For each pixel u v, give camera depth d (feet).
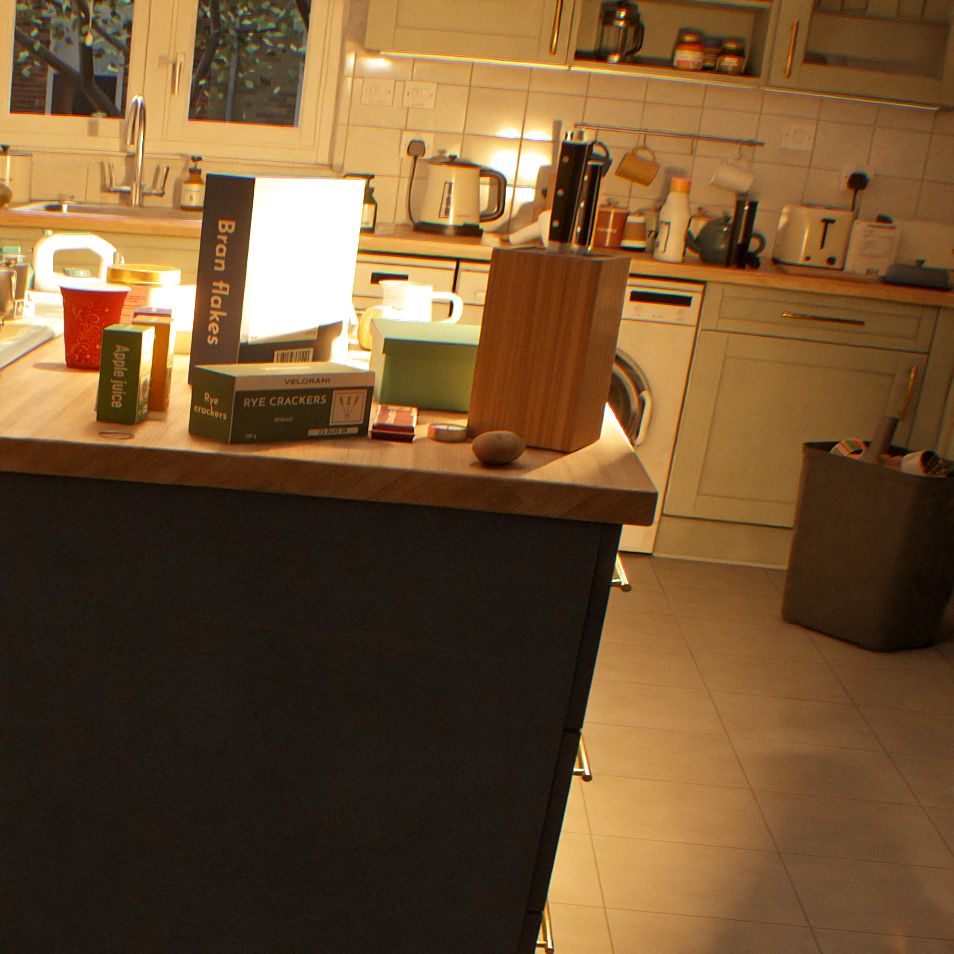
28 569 5.787
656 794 10.490
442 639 5.758
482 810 6.040
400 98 15.813
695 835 9.941
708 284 14.635
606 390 5.977
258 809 6.126
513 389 5.796
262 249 6.290
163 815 6.175
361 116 15.930
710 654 13.261
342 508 5.580
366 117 15.930
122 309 6.958
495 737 5.905
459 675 5.812
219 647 5.852
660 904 9.057
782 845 9.888
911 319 14.580
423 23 14.611
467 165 15.222
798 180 15.776
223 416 5.543
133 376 5.710
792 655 13.401
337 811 6.098
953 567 13.491
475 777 5.983
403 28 14.627
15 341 8.080
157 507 5.640
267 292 6.405
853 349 14.741
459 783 6.000
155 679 5.931
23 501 5.675
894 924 9.004
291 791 6.080
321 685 5.880
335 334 6.796
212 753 6.041
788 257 15.152
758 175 15.797
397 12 14.588
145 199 16.512
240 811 6.137
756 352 14.852
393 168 16.137
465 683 5.823
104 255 9.562
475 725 5.892
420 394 6.384
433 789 6.021
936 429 14.990
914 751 11.537
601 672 12.645
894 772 11.131
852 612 13.649
